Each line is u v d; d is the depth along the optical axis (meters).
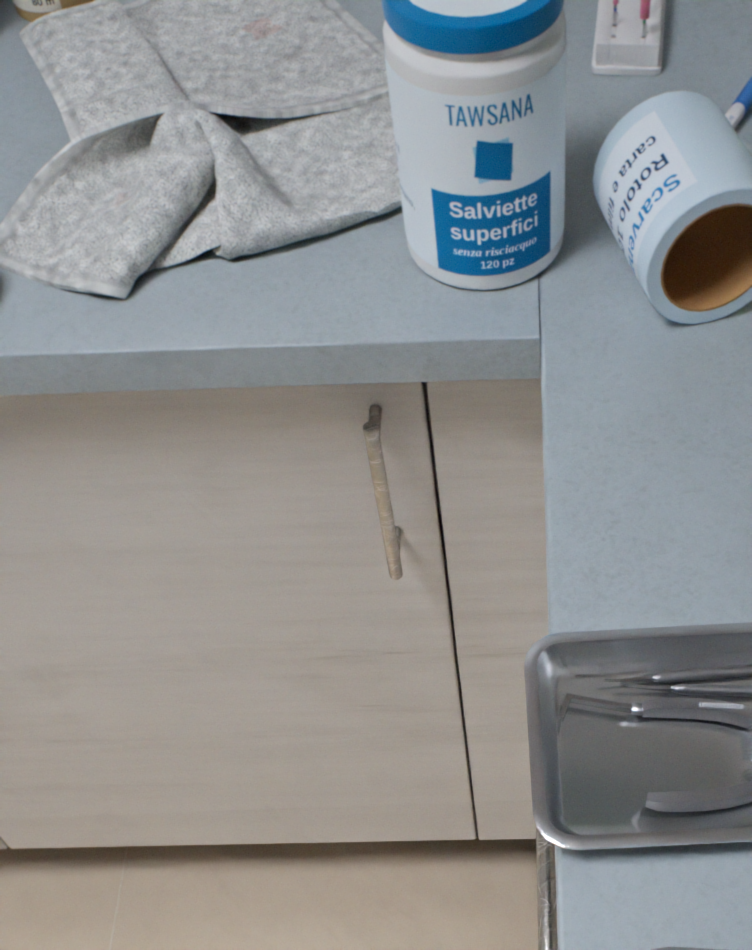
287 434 0.867
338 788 1.334
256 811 1.382
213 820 1.402
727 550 0.664
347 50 0.911
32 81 0.915
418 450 0.881
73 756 1.271
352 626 1.070
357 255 0.800
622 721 0.609
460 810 1.382
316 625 1.069
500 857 1.572
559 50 0.672
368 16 0.941
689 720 0.608
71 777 1.311
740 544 0.666
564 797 0.589
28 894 1.572
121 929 1.543
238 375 0.780
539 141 0.700
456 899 1.545
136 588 1.022
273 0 0.950
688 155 0.692
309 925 1.535
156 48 0.923
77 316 0.781
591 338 0.752
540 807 0.567
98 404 0.841
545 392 0.730
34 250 0.809
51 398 0.836
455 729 1.225
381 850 1.584
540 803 0.568
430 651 1.104
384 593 1.029
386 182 0.818
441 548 0.980
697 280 0.758
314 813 1.387
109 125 0.811
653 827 0.579
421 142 0.697
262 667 1.126
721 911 0.558
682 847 0.575
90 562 0.992
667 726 0.607
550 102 0.687
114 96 0.864
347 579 1.012
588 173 0.833
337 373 0.779
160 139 0.795
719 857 0.572
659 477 0.692
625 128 0.723
